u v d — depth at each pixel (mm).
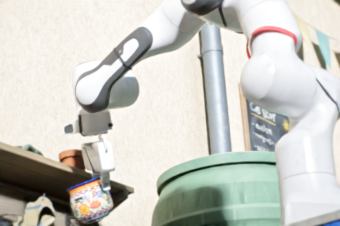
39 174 2357
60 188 2474
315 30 4404
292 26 1780
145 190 2959
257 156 2561
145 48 2042
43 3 2806
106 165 2162
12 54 2617
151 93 3156
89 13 2992
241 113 3645
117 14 3127
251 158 2555
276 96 1658
